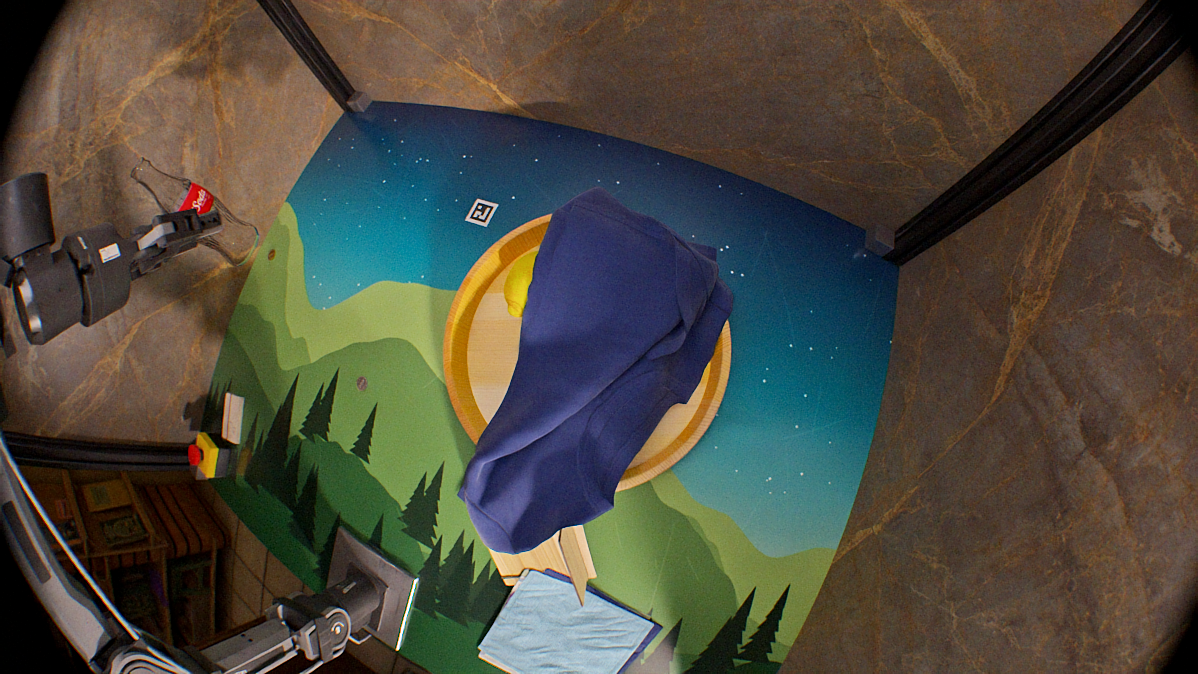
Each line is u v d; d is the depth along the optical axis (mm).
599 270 423
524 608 420
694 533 444
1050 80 142
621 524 450
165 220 141
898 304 499
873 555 349
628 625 412
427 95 593
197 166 349
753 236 534
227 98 348
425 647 403
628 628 411
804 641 377
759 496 452
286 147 535
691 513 451
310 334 519
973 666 134
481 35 422
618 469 390
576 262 425
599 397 415
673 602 422
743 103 416
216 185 407
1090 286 149
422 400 491
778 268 522
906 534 311
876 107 322
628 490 460
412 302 525
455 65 497
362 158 599
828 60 299
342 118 636
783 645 396
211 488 1168
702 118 472
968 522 231
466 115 608
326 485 462
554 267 420
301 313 528
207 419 486
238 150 425
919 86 263
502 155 580
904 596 264
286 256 558
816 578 419
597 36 387
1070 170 167
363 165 594
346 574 416
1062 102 143
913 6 188
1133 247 97
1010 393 234
